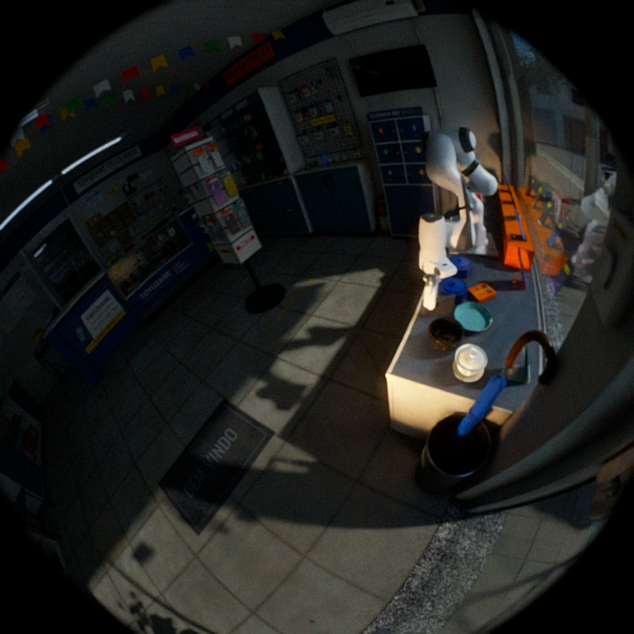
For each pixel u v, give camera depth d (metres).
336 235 2.875
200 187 1.416
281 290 2.284
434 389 0.653
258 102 2.123
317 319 1.883
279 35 1.228
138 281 2.742
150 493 1.139
